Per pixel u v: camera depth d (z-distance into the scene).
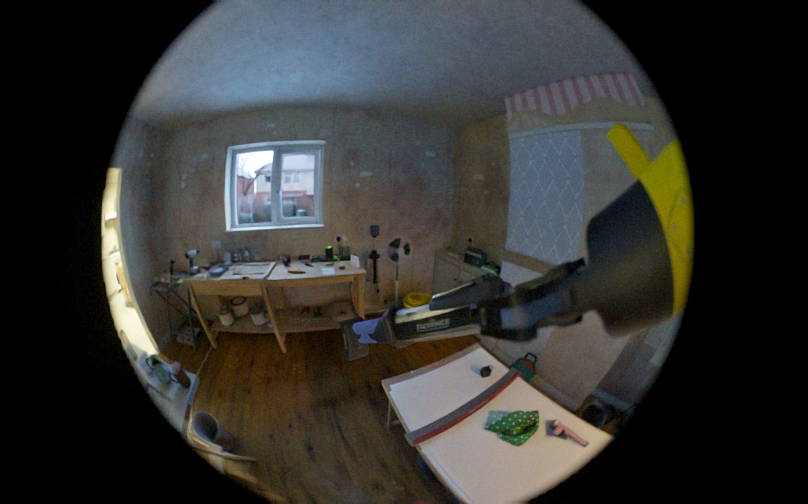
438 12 0.439
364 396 1.059
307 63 0.846
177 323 0.900
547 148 0.974
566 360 0.755
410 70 1.064
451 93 1.357
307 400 0.910
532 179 1.155
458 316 0.174
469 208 2.265
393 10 0.447
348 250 1.914
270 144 1.572
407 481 0.327
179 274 0.973
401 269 2.412
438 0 0.344
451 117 1.894
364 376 1.274
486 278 0.166
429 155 2.271
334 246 2.011
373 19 0.517
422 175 2.285
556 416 0.251
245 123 1.307
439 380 0.617
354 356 0.318
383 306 2.389
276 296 1.811
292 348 1.457
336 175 1.876
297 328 1.484
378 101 1.603
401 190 2.210
